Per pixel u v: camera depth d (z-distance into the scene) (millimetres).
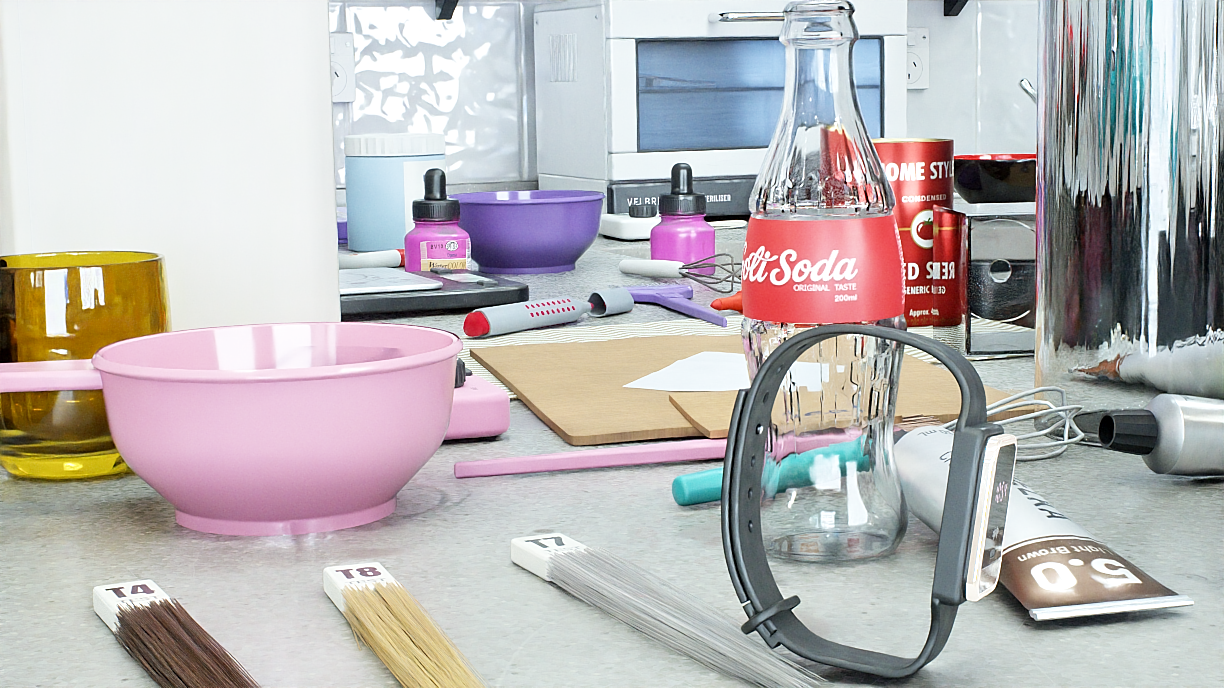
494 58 2201
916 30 2398
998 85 2463
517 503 720
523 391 942
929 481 633
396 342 757
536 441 842
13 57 886
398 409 669
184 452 656
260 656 533
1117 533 655
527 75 2219
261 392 646
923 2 2407
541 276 1549
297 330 768
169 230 909
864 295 605
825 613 565
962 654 522
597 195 1574
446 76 2182
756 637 542
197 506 676
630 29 1999
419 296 1291
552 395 929
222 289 918
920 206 1174
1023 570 565
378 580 580
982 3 2440
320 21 912
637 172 2020
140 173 904
